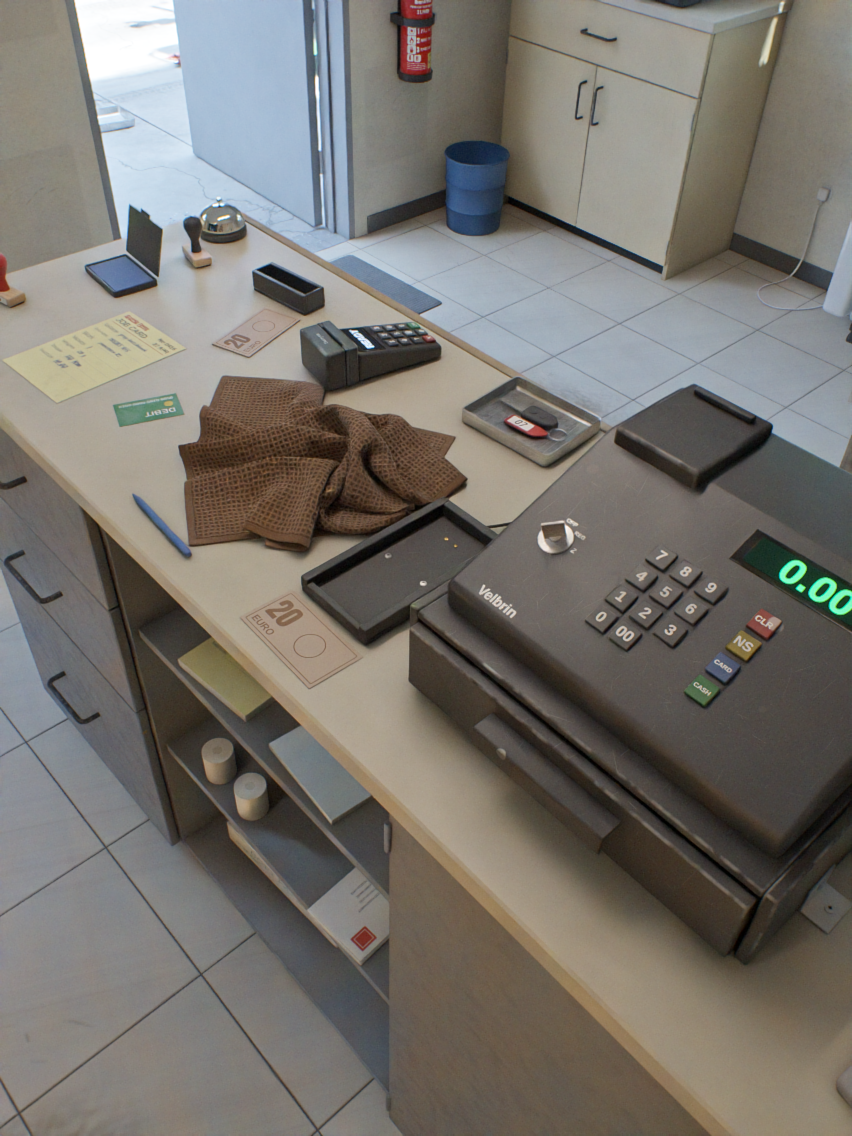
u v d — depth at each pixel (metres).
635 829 0.815
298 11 3.439
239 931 1.825
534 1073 1.007
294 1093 1.629
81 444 1.302
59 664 1.896
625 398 3.132
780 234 3.721
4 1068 1.646
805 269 3.702
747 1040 0.773
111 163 4.348
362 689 1.015
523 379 1.406
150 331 1.510
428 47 3.510
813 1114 0.736
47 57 2.796
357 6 3.372
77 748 2.110
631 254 3.806
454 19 3.673
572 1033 0.894
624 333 3.422
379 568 1.134
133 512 1.206
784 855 0.771
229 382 1.413
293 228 3.941
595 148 3.646
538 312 3.512
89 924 1.828
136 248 1.635
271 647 1.052
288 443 1.241
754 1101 0.741
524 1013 0.956
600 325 3.457
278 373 1.438
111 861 1.921
